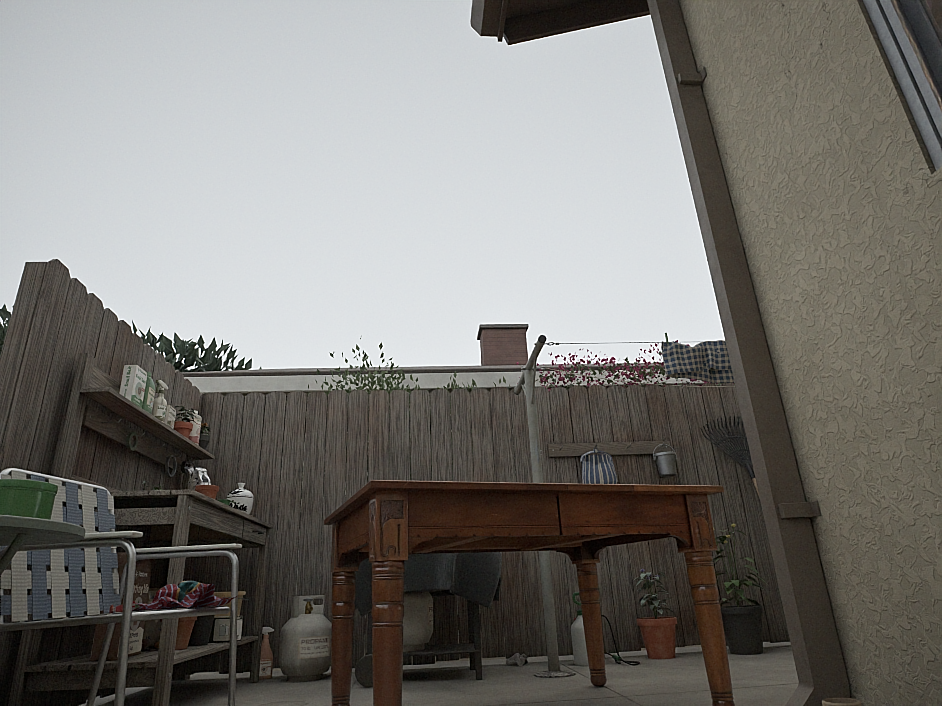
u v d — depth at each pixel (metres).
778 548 1.229
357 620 3.678
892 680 1.019
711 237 1.498
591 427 4.259
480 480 4.062
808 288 1.240
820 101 1.190
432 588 3.124
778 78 1.328
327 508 3.920
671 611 3.659
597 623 2.748
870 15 1.062
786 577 1.202
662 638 3.515
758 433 1.301
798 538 1.220
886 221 1.026
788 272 1.307
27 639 2.133
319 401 4.189
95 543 1.607
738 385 1.381
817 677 1.122
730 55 1.530
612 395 4.361
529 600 3.793
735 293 1.432
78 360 2.542
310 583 3.739
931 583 0.940
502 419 4.234
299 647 3.279
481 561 3.193
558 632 3.734
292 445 4.061
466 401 4.266
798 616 1.163
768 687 2.433
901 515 1.001
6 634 2.117
